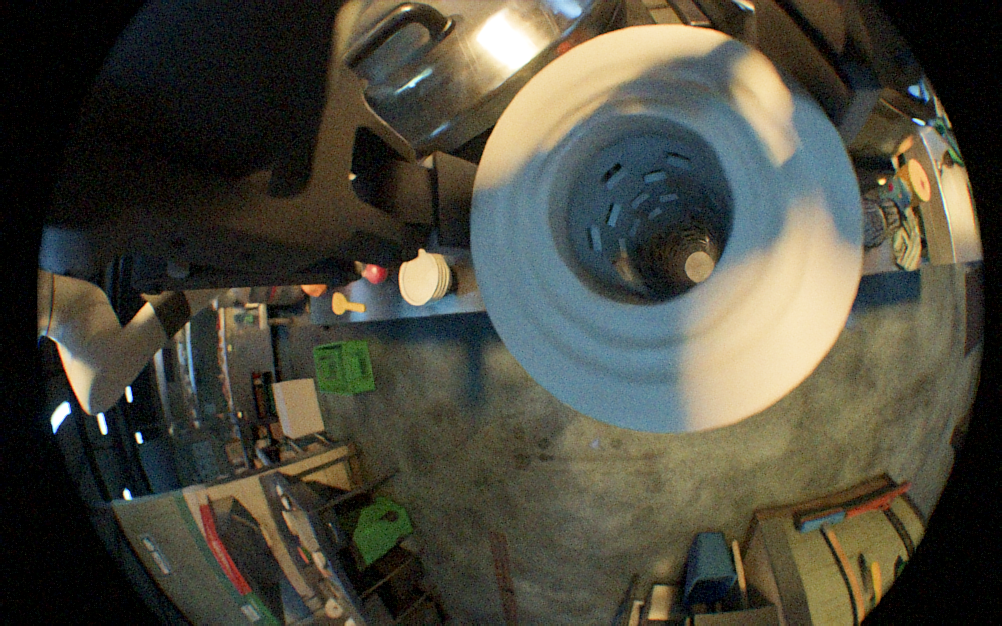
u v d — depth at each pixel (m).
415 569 1.808
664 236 0.117
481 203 0.053
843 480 0.561
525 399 1.428
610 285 0.051
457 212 0.057
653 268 0.102
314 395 2.566
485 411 1.541
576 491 1.284
